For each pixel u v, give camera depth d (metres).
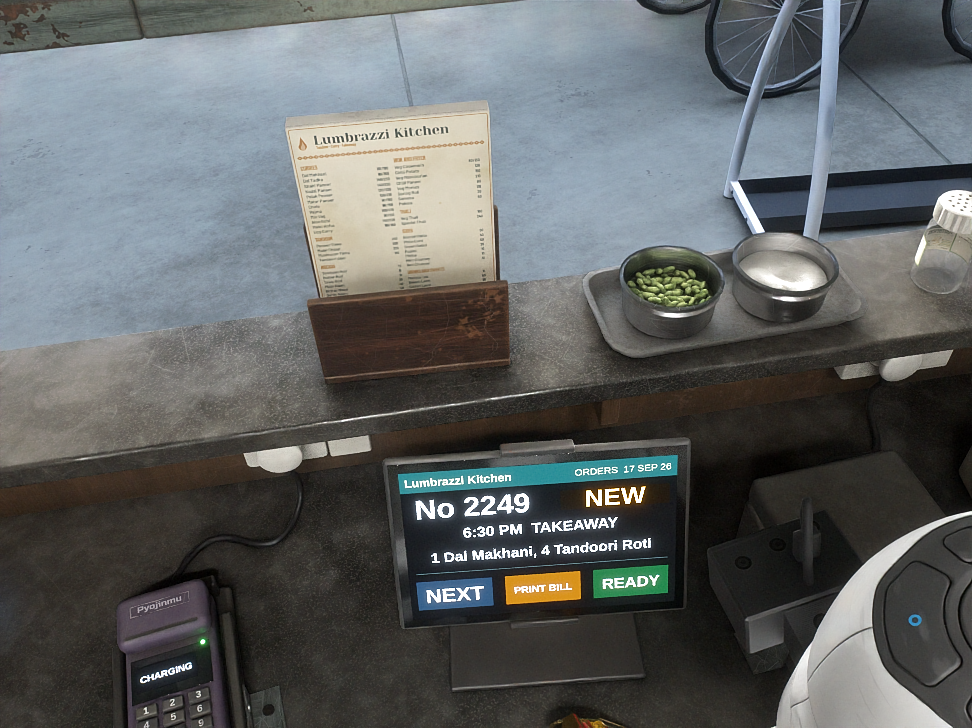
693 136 3.190
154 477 0.894
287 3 0.722
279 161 3.164
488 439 0.939
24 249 2.824
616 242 2.737
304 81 3.622
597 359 0.750
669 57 3.664
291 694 0.751
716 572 0.438
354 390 0.734
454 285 0.688
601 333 0.774
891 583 0.258
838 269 0.758
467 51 3.774
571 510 0.711
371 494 0.904
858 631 0.261
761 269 0.785
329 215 0.671
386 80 3.602
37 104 3.559
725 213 2.831
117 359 0.772
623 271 0.766
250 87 3.600
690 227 2.782
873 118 3.239
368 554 0.851
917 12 3.908
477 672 0.753
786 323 0.773
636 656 0.758
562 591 0.737
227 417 0.716
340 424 0.712
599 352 0.757
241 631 0.796
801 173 2.986
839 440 0.934
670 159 3.081
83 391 0.744
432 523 0.710
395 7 0.739
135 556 0.859
